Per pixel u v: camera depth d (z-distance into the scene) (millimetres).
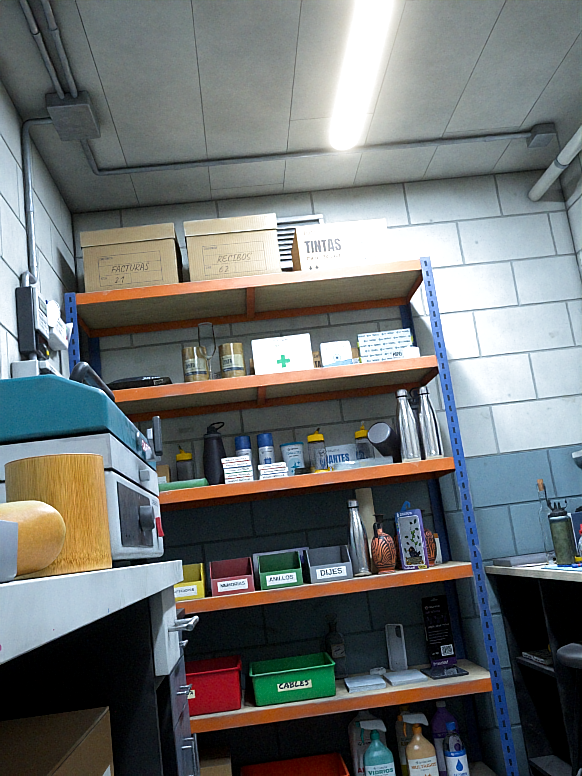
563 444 3055
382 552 2561
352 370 2646
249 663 2725
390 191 3247
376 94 2588
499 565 2829
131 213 3173
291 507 2955
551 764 2688
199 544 2914
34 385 786
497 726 2825
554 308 3172
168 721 1123
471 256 3203
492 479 3013
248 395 2918
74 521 640
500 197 3265
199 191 3116
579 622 2464
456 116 2791
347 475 2570
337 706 2418
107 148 2711
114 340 3059
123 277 2732
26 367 2020
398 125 2803
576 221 3197
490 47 2409
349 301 3108
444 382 2649
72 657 974
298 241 2814
